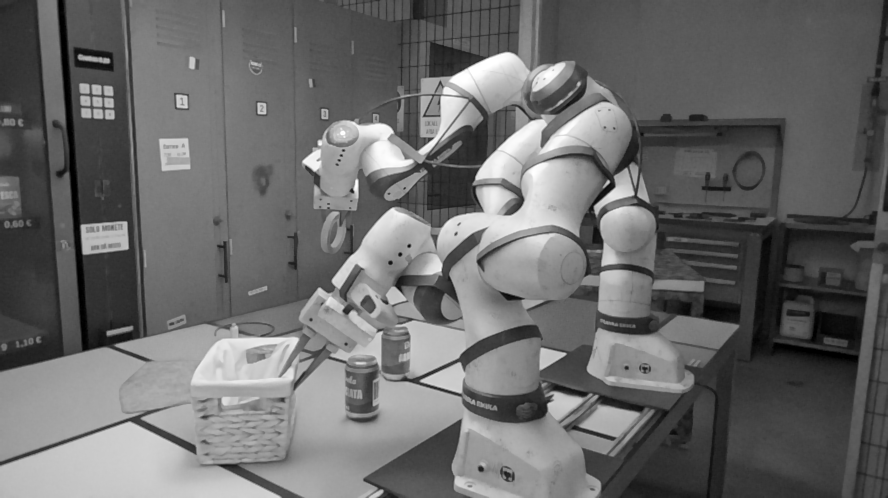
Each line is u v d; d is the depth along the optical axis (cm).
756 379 371.6
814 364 400.8
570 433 113.4
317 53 227.1
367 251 102.8
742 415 319.1
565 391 133.6
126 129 165.6
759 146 441.5
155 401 123.8
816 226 393.5
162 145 180.3
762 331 451.9
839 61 409.5
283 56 214.1
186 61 183.9
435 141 132.5
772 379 372.1
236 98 199.9
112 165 163.5
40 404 121.9
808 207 429.0
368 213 260.1
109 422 114.5
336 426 114.6
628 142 95.8
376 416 119.2
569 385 130.1
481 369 88.1
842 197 417.3
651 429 115.7
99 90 158.4
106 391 129.0
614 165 93.5
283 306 202.0
